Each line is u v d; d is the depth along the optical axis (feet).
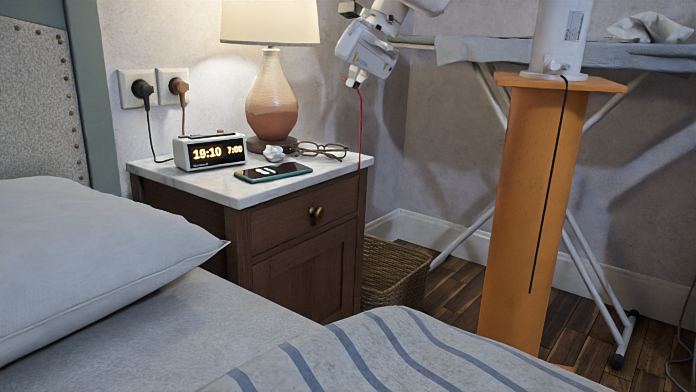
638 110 5.127
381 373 1.514
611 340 5.060
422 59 6.421
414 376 1.522
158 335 1.951
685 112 4.898
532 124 3.119
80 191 2.367
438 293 5.814
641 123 5.140
